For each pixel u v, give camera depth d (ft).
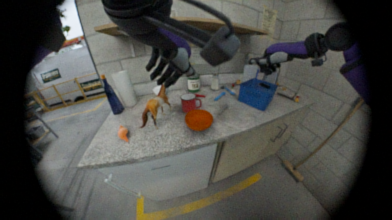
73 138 4.322
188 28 0.211
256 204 2.301
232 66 2.817
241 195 2.603
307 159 2.290
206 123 1.373
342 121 1.448
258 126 1.404
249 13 2.013
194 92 2.387
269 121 1.461
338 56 1.302
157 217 2.103
